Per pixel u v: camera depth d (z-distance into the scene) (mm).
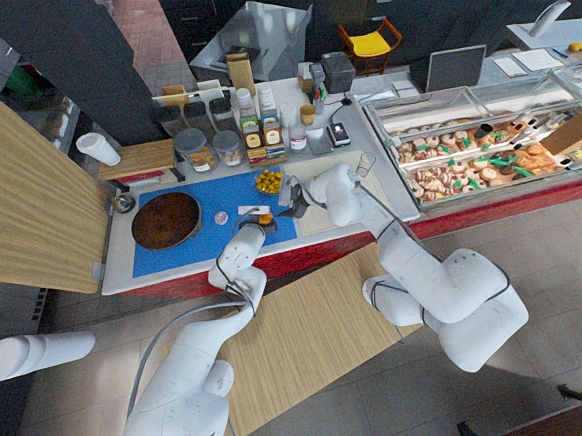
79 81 720
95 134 812
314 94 1218
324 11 2086
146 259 847
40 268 591
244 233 517
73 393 1342
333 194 485
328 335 884
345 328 895
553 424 1133
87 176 827
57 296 1589
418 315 560
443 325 432
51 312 1541
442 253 1748
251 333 885
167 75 2751
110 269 831
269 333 886
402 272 400
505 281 359
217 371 761
